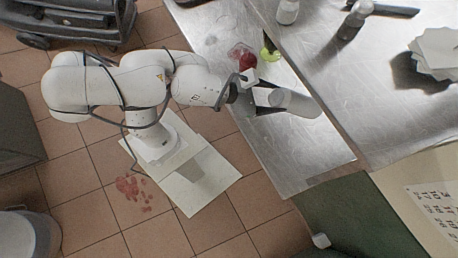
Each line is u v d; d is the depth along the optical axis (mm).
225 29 1104
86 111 573
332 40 559
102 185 1828
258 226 1752
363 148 486
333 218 1181
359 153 487
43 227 1735
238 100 626
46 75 481
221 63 1053
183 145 993
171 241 1719
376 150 485
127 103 537
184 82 553
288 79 1033
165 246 1710
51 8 1844
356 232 1020
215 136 1944
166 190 1807
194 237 1728
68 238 1721
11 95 1876
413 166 560
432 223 597
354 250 1139
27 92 2042
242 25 1111
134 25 2245
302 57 545
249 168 1872
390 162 478
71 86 484
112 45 2053
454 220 539
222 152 1906
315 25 571
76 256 1689
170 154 951
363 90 523
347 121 502
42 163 1873
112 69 518
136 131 732
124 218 1761
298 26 569
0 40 2179
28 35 2002
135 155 984
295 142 953
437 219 577
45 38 2042
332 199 1078
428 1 590
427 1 591
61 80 478
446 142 455
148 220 1758
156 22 2257
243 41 1086
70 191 1813
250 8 601
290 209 1787
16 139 1665
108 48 2072
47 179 1837
